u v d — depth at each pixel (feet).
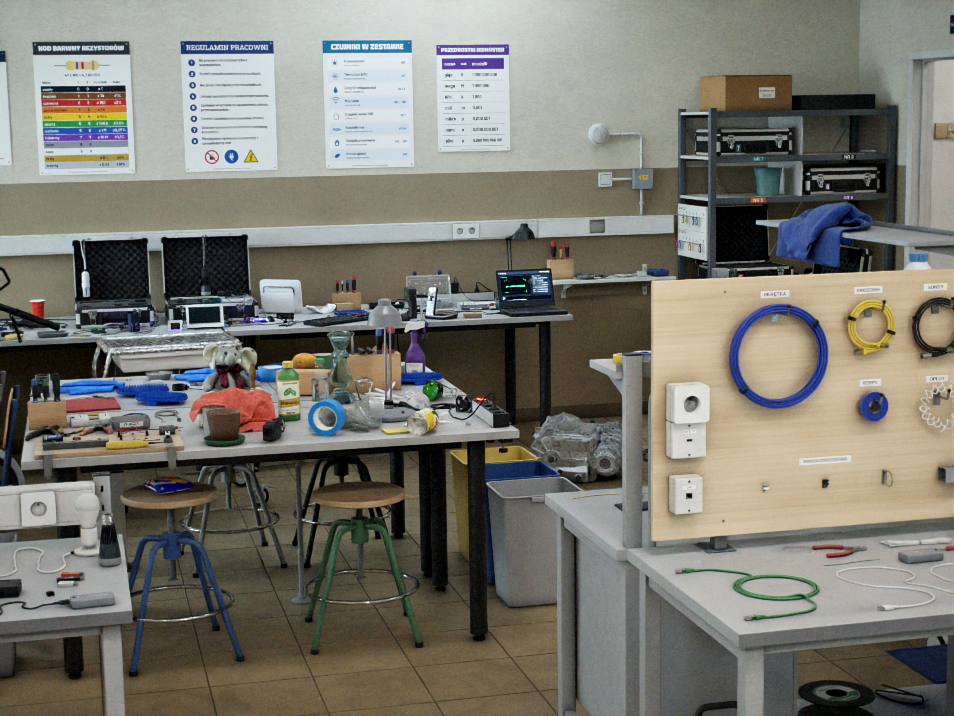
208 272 28.289
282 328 26.464
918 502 12.424
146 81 28.417
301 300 28.447
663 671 12.862
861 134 31.669
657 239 31.123
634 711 12.727
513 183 30.279
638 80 30.583
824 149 31.696
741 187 31.389
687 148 31.010
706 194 31.010
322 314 28.267
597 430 25.975
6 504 12.993
